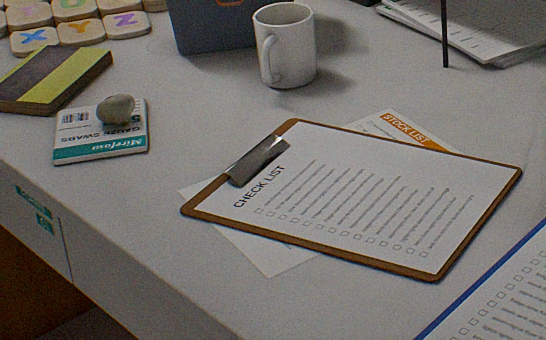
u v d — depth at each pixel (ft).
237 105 4.657
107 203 3.998
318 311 3.413
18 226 4.566
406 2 5.471
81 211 3.955
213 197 3.984
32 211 4.381
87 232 3.922
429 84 4.785
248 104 4.662
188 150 4.327
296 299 3.469
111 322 7.393
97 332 7.304
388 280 3.544
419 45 5.148
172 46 5.212
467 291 3.466
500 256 3.644
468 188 3.991
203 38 5.088
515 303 3.399
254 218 3.854
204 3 5.008
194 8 5.008
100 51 5.044
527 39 5.039
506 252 3.664
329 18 5.462
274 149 4.241
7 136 4.468
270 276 3.578
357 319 3.373
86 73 4.866
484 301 3.412
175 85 4.842
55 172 4.204
